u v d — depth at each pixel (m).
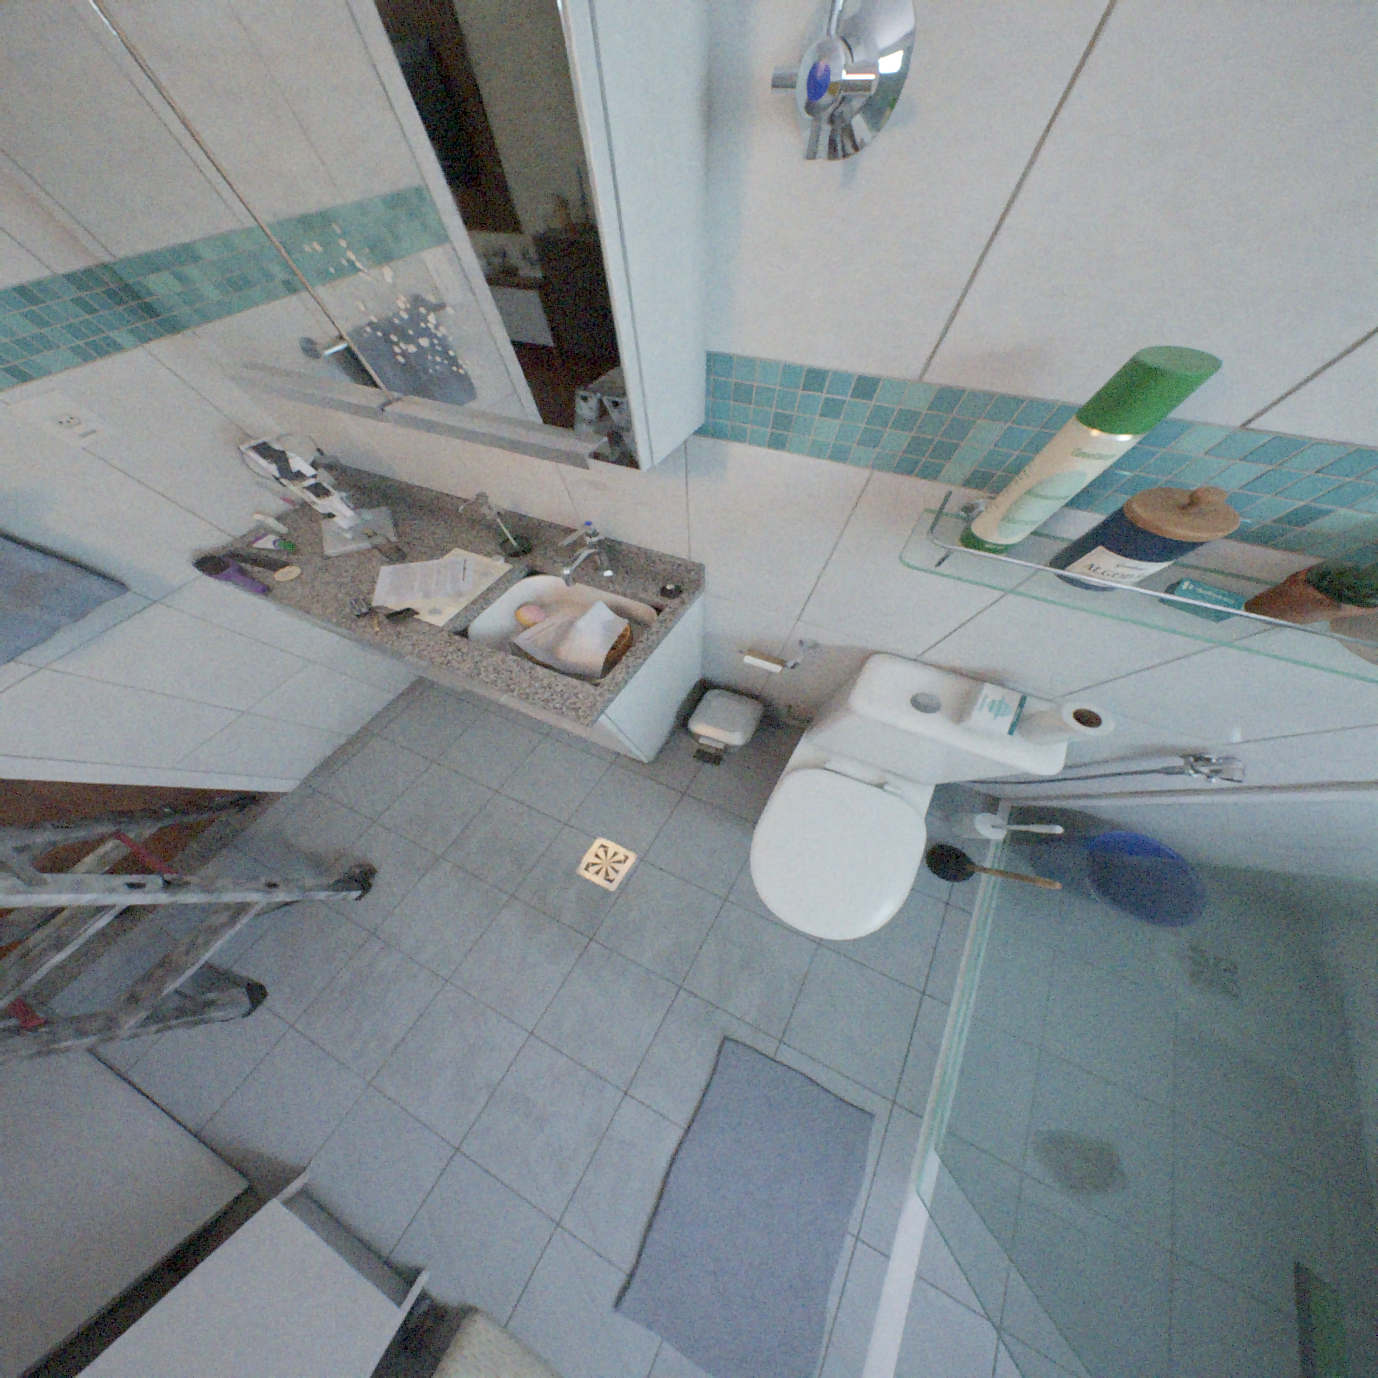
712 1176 0.932
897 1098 0.995
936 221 0.281
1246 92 0.204
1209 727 0.642
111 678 0.916
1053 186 0.250
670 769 1.450
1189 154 0.224
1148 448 0.351
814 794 0.977
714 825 1.345
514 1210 0.918
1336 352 0.265
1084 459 0.309
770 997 1.104
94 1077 1.028
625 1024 1.083
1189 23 0.195
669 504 0.659
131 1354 0.631
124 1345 0.636
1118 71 0.211
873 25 0.220
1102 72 0.213
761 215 0.312
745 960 1.149
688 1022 1.082
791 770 1.054
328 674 1.349
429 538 0.939
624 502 0.700
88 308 0.670
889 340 0.351
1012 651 0.660
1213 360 0.254
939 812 1.346
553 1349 0.819
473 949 1.182
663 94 0.242
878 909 0.850
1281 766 0.660
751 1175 0.931
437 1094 1.022
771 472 0.524
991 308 0.309
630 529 0.767
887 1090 1.002
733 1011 1.091
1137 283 0.271
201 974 1.169
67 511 0.753
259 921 1.235
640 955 1.162
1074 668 0.640
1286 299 0.254
